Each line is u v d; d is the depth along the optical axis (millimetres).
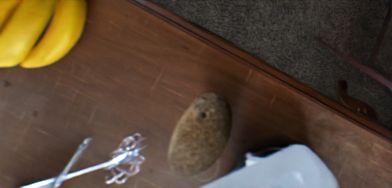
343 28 732
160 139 300
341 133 324
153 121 300
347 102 565
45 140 286
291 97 321
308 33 717
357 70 726
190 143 210
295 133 318
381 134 335
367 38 735
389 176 326
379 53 742
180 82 307
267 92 318
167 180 297
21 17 235
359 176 322
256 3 707
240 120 312
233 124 310
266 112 316
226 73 314
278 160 119
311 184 90
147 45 307
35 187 261
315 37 725
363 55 731
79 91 294
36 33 247
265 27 706
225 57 316
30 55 263
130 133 297
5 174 279
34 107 288
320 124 322
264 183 97
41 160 284
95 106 295
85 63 297
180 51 310
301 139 318
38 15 246
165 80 306
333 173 319
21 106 286
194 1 694
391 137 338
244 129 311
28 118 286
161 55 307
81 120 292
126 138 270
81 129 291
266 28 711
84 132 291
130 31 306
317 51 716
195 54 312
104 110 296
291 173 103
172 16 321
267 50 701
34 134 286
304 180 94
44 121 288
